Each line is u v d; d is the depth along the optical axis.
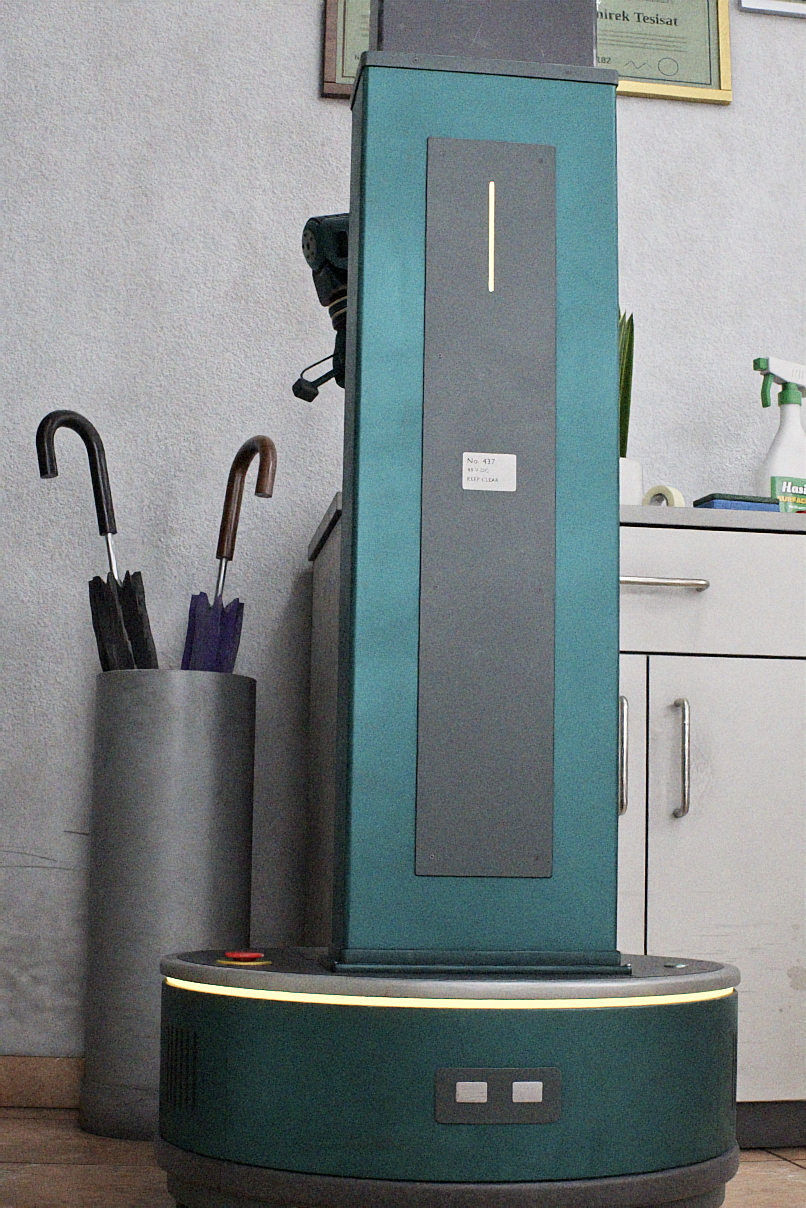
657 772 2.120
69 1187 1.798
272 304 2.553
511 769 1.539
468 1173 1.404
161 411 2.512
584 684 1.558
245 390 2.531
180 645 2.473
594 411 1.592
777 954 2.109
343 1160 1.420
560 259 1.607
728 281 2.646
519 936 1.523
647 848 2.109
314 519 2.520
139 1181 1.850
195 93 2.581
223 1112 1.489
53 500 2.477
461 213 1.600
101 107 2.560
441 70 1.617
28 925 2.397
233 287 2.549
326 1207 1.417
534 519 1.570
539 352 1.591
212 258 2.551
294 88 2.601
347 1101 1.426
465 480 1.567
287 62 2.605
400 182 1.599
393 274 1.587
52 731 2.435
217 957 1.659
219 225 2.559
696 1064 1.507
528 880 1.530
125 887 2.172
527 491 1.573
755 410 2.624
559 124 1.625
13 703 2.434
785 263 2.662
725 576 2.162
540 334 1.593
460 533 1.561
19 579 2.457
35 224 2.525
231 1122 1.481
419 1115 1.412
